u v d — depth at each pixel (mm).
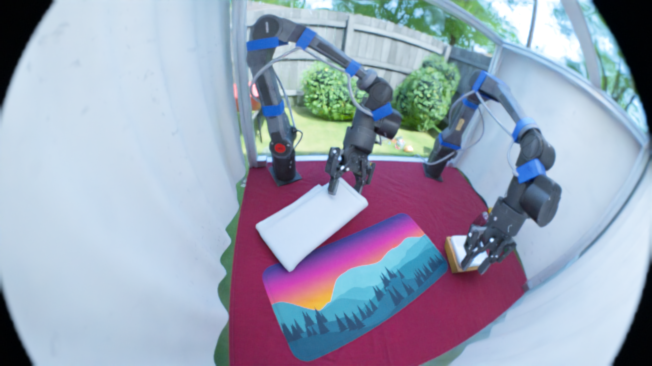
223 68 318
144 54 96
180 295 165
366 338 283
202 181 307
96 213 71
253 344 259
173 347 134
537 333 100
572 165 197
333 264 387
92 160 70
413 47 2429
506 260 396
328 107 2647
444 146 545
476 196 596
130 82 97
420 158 733
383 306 326
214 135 318
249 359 238
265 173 574
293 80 2793
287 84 2831
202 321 205
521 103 340
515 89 352
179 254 208
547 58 156
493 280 355
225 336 839
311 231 391
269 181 550
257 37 264
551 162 151
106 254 73
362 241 432
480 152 592
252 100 1814
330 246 417
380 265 391
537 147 160
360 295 342
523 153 195
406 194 561
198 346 188
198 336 193
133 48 79
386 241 435
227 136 425
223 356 749
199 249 253
